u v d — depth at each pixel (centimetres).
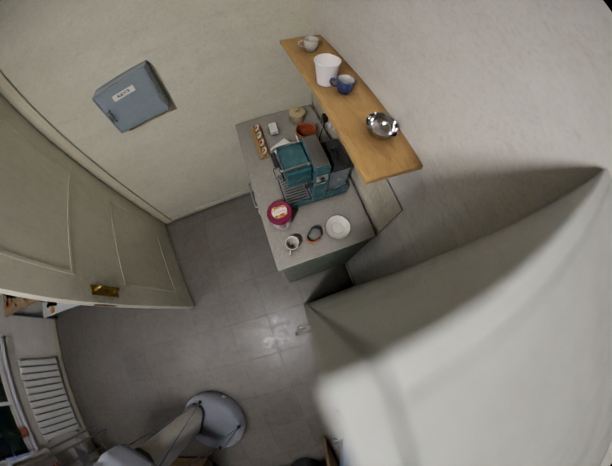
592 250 6.8
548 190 23.5
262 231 202.2
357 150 59.7
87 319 175.1
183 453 139.6
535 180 25.8
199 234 201.9
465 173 44.0
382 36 47.5
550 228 9.1
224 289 188.1
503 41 18.5
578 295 6.1
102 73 58.0
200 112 109.2
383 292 26.5
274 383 166.0
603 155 10.1
